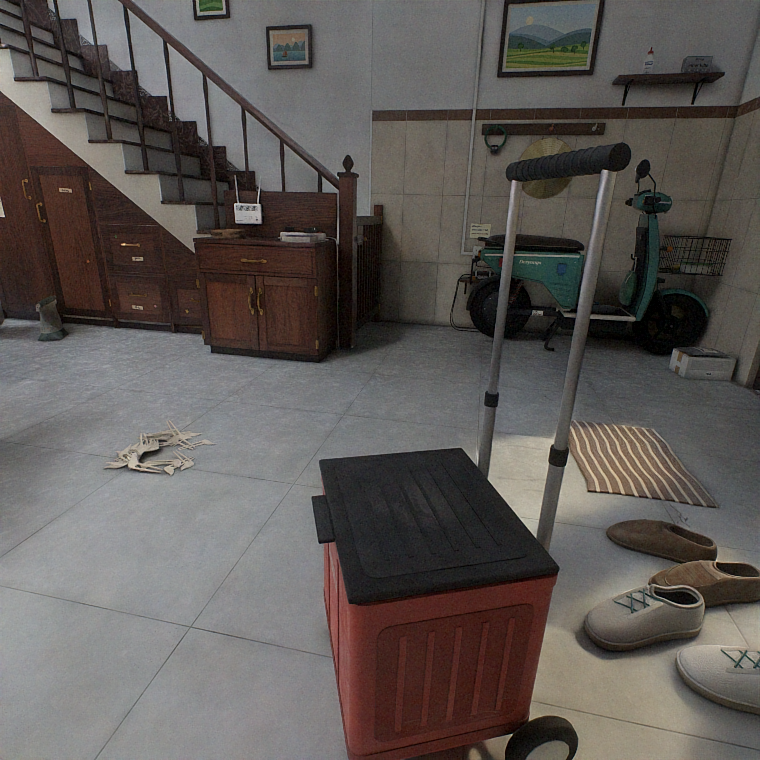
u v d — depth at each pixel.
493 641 0.678
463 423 2.088
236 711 0.868
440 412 2.196
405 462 0.916
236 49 3.541
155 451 1.776
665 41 2.999
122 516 1.401
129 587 1.142
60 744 0.807
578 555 1.293
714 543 1.246
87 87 3.591
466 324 3.858
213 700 0.886
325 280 2.791
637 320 3.044
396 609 0.614
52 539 1.297
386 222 3.726
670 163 3.204
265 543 1.305
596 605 1.071
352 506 0.775
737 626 1.081
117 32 3.681
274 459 1.743
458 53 3.255
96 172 3.146
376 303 3.861
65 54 2.970
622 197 3.329
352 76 3.437
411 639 0.640
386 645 0.634
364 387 2.481
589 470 1.720
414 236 3.716
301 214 2.912
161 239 3.206
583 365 2.955
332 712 0.871
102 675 0.927
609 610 1.041
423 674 0.669
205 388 2.405
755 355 2.580
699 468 1.765
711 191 3.207
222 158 3.821
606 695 0.916
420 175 3.560
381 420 2.095
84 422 1.994
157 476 1.612
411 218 3.676
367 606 0.601
